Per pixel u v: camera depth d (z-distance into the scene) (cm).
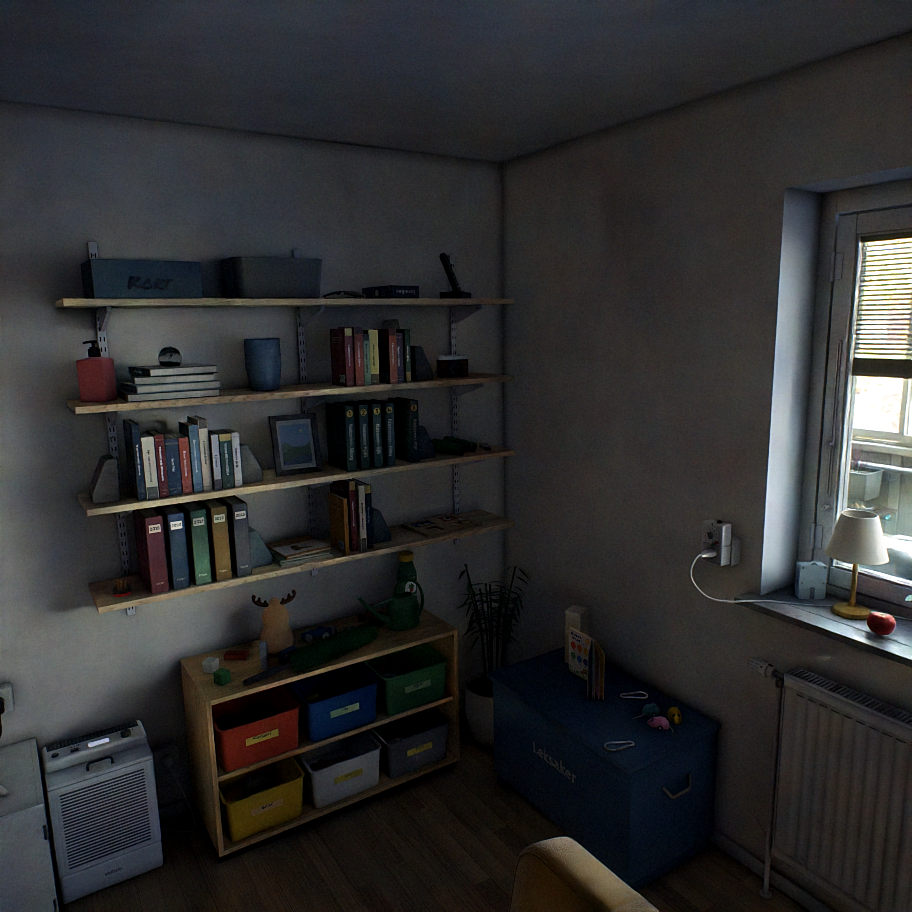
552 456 294.4
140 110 217.4
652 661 260.3
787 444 215.9
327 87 199.6
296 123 234.9
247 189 246.6
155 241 233.4
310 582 280.3
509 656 337.0
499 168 300.2
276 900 224.2
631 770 212.0
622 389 257.6
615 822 222.2
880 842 186.9
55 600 232.4
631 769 211.9
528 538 314.3
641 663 265.1
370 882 230.7
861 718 187.1
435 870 235.2
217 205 242.1
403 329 261.3
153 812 234.5
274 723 241.1
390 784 269.0
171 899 225.4
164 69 183.1
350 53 174.7
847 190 201.7
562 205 272.7
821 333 212.6
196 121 230.3
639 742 224.5
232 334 250.8
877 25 164.0
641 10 153.5
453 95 208.9
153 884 231.6
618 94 211.0
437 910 219.2
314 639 269.4
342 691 285.0
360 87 200.2
